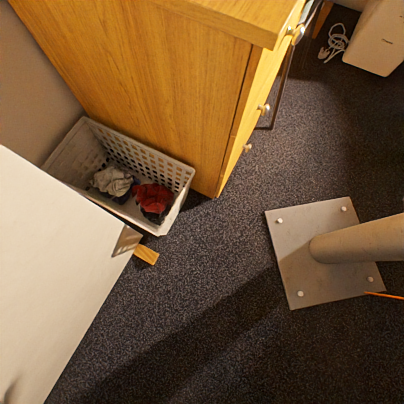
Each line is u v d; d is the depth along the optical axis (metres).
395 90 1.167
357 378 0.796
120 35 0.397
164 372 0.790
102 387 0.774
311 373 0.798
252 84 0.358
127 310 0.845
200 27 0.312
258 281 0.884
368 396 0.782
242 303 0.859
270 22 0.269
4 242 0.309
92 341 0.813
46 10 0.432
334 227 0.938
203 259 0.904
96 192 0.973
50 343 0.590
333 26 1.284
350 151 1.058
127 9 0.343
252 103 0.488
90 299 0.707
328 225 0.940
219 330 0.831
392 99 1.150
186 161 0.753
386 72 1.070
